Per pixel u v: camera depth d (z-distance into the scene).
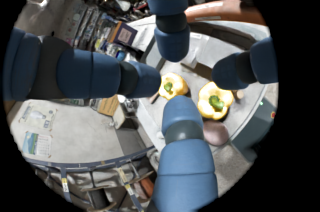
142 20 0.621
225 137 0.097
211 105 0.128
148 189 0.400
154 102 0.355
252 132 0.181
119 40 0.611
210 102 0.132
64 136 0.709
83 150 0.723
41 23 1.131
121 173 0.444
